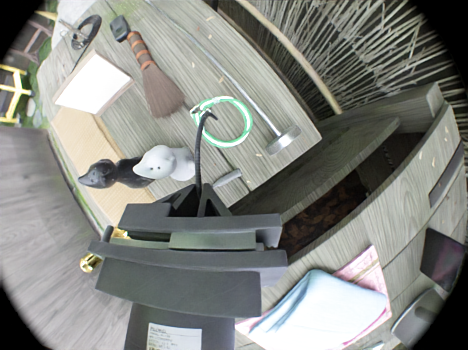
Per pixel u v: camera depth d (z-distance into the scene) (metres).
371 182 0.534
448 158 0.134
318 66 0.562
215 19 0.207
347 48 0.375
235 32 0.209
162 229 0.073
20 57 0.793
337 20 0.324
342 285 0.144
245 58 0.215
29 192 0.685
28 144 0.793
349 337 0.142
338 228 0.163
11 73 0.812
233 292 0.053
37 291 0.433
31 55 0.837
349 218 0.162
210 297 0.053
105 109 0.232
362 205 0.162
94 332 0.557
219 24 0.208
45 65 0.229
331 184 0.248
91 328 0.562
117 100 0.233
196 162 0.115
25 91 0.869
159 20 0.211
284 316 0.161
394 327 0.172
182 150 0.198
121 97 0.232
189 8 0.205
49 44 0.933
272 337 0.166
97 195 0.252
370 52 0.312
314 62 0.557
